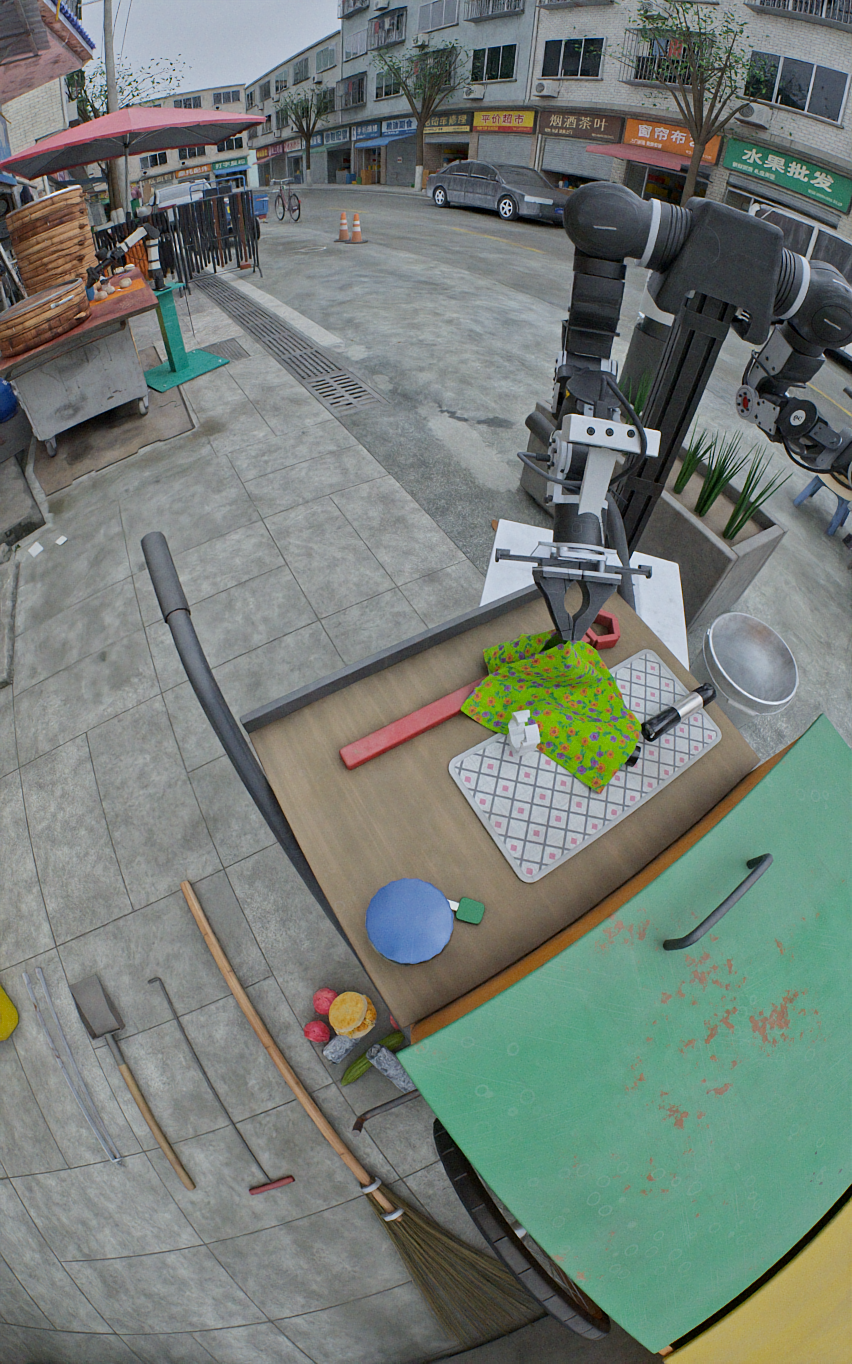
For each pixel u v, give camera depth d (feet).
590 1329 0.831
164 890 3.525
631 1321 0.508
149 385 8.023
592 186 1.133
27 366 5.235
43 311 4.419
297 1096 2.712
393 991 1.466
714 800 1.861
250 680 4.595
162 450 6.708
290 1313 1.617
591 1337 0.814
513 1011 1.076
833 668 5.085
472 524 5.869
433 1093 0.959
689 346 1.625
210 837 3.802
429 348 8.918
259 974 3.266
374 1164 2.534
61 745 4.102
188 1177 2.249
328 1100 2.794
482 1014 1.071
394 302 10.835
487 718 2.001
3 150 6.352
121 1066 2.635
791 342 1.464
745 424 8.446
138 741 4.191
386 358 8.541
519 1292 1.851
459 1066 0.999
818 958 1.110
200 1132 2.520
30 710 4.262
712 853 1.300
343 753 1.851
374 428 6.994
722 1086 0.935
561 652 1.737
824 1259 0.482
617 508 2.233
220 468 6.393
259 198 15.831
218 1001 3.118
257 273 13.494
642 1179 0.806
